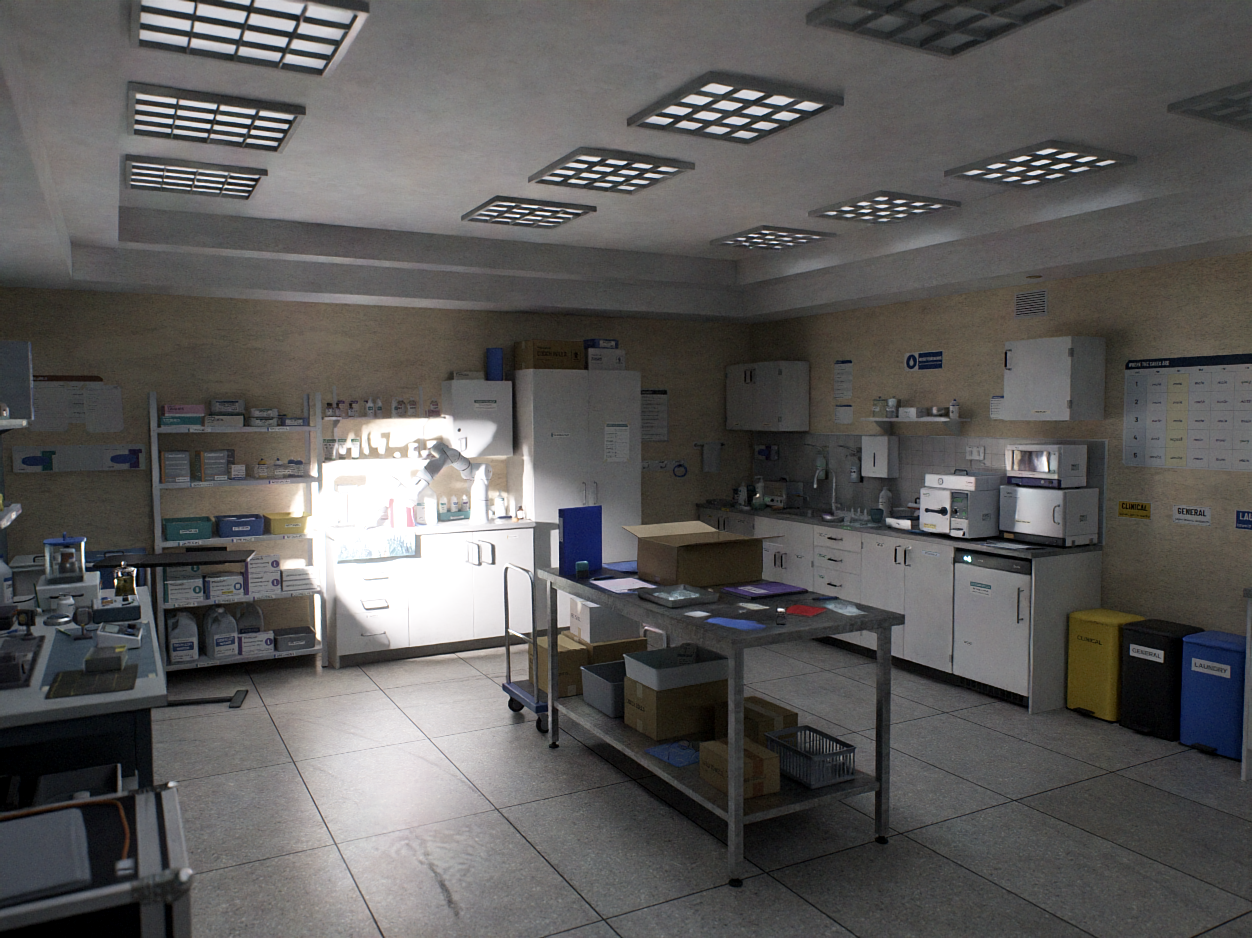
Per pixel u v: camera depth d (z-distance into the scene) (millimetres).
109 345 5995
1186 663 4677
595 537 4651
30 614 3183
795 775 3668
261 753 4672
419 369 6951
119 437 6049
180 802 4084
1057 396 5315
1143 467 5213
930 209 5449
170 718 5221
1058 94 3548
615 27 2913
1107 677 5057
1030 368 5466
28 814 2401
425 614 6461
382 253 6048
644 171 4549
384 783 4283
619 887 3330
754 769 3507
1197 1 2749
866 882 3357
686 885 3342
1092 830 3765
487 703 5463
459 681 5918
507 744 4782
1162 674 4791
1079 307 5524
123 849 2204
